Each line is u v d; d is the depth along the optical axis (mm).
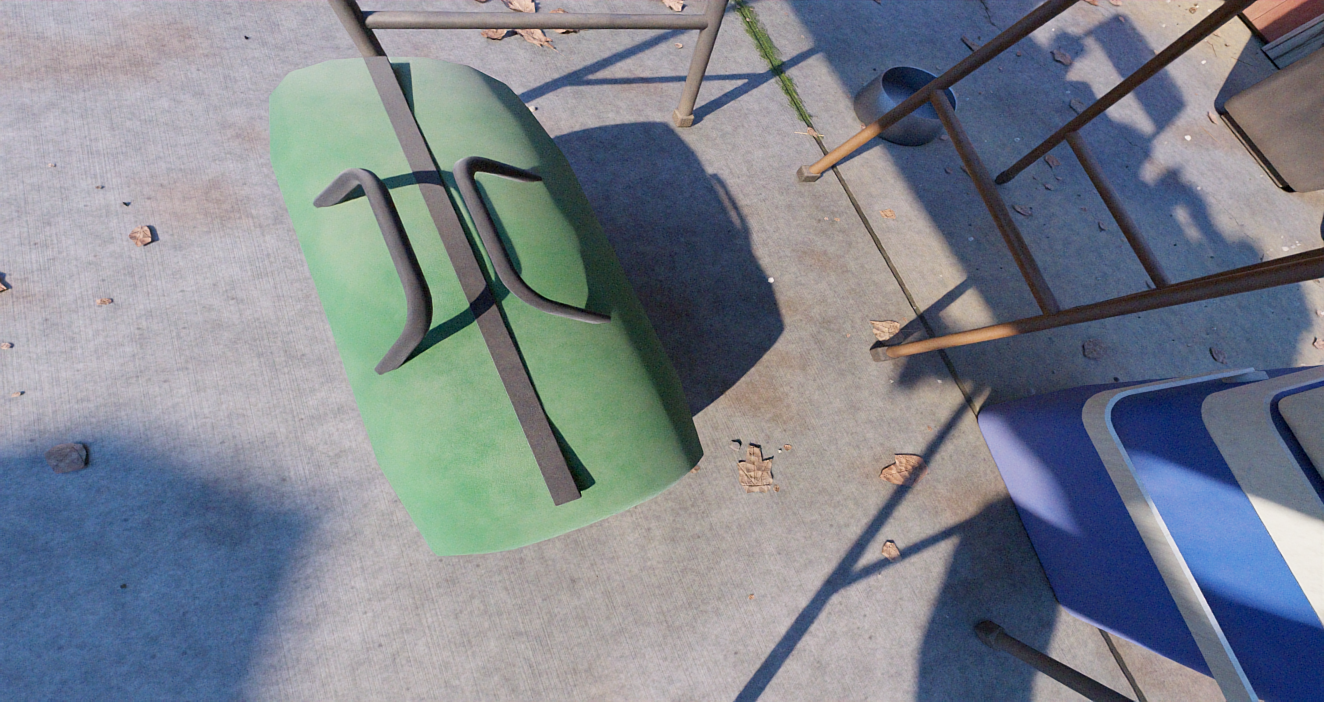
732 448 501
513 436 237
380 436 244
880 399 568
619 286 312
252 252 451
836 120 716
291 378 423
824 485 514
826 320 588
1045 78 901
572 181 345
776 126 680
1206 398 370
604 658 410
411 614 388
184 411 396
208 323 422
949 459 564
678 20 456
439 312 250
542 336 258
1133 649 539
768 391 535
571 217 311
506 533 232
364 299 251
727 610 448
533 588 415
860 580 488
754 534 478
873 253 644
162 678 340
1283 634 347
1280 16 1157
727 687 426
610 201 568
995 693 483
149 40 495
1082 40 986
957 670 482
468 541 232
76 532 355
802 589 471
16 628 330
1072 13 1015
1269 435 328
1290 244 917
